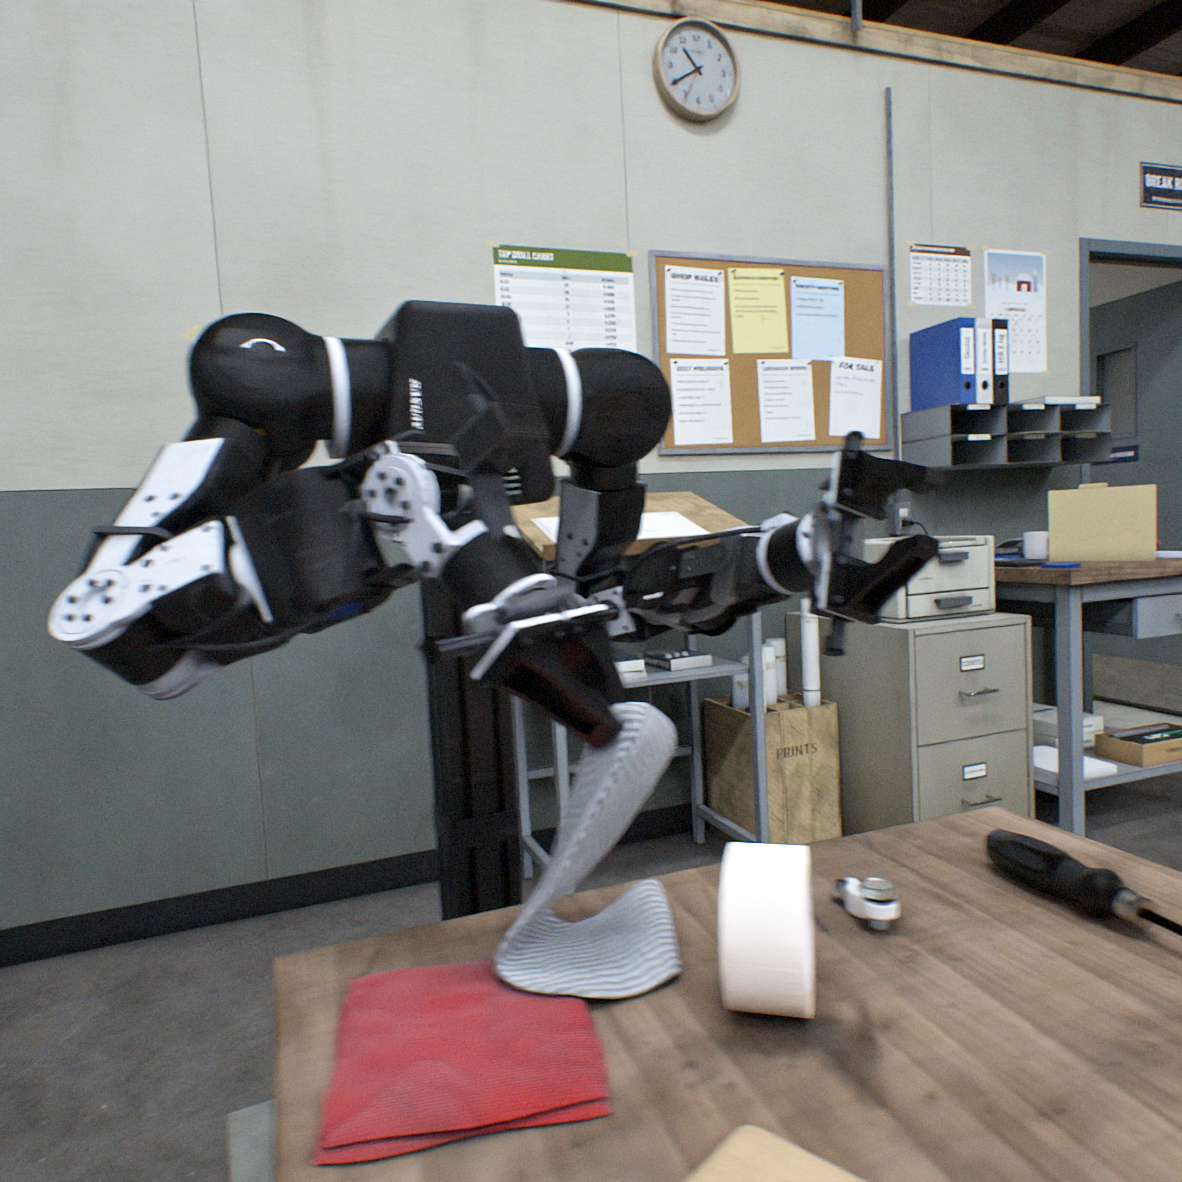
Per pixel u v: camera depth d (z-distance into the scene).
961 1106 0.367
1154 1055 0.395
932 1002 0.444
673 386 2.818
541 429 0.514
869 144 3.057
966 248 3.230
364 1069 0.400
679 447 2.837
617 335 2.753
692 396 2.844
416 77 2.496
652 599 0.761
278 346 0.650
